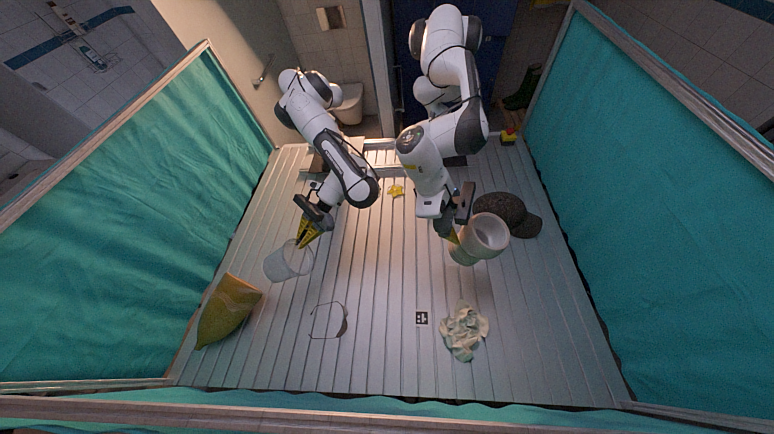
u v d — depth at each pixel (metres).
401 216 1.135
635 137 0.675
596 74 0.817
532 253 0.969
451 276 0.949
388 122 1.489
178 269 0.905
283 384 0.802
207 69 1.063
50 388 0.579
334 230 1.130
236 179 1.212
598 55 0.801
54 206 0.608
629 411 1.255
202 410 0.286
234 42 1.549
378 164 1.308
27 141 1.611
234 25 1.559
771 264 0.424
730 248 0.478
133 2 1.014
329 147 0.668
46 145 1.638
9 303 0.542
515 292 0.891
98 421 0.291
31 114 1.446
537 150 1.222
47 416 0.299
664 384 0.610
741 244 0.462
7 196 1.440
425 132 0.472
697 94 0.513
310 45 2.368
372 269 0.999
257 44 1.790
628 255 0.709
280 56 2.111
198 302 0.988
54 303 0.607
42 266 0.588
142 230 0.798
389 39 1.574
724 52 1.122
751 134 0.437
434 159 0.494
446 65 0.560
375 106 2.905
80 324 0.649
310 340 0.877
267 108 1.867
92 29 1.922
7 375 0.539
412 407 0.644
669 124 0.585
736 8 1.077
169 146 0.889
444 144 0.522
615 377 0.727
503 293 0.893
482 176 1.224
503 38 1.949
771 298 0.427
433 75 0.603
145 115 0.816
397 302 0.913
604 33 0.741
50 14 1.762
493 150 1.322
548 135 1.124
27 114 1.446
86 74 1.932
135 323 0.773
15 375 0.549
